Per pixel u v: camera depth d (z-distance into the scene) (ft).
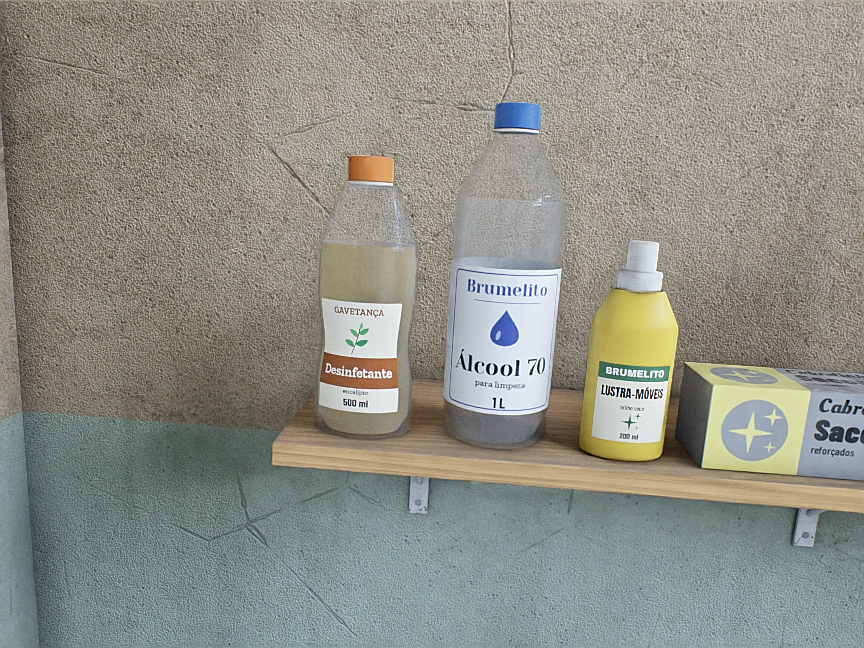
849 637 2.295
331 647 2.458
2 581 2.321
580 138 2.042
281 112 2.094
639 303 1.545
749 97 1.983
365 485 2.321
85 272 2.246
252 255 2.191
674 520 2.260
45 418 2.364
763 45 1.952
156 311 2.254
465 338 1.607
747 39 1.952
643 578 2.310
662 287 2.111
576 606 2.350
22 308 2.289
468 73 2.029
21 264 2.258
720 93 1.987
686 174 2.039
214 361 2.273
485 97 2.039
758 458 1.575
